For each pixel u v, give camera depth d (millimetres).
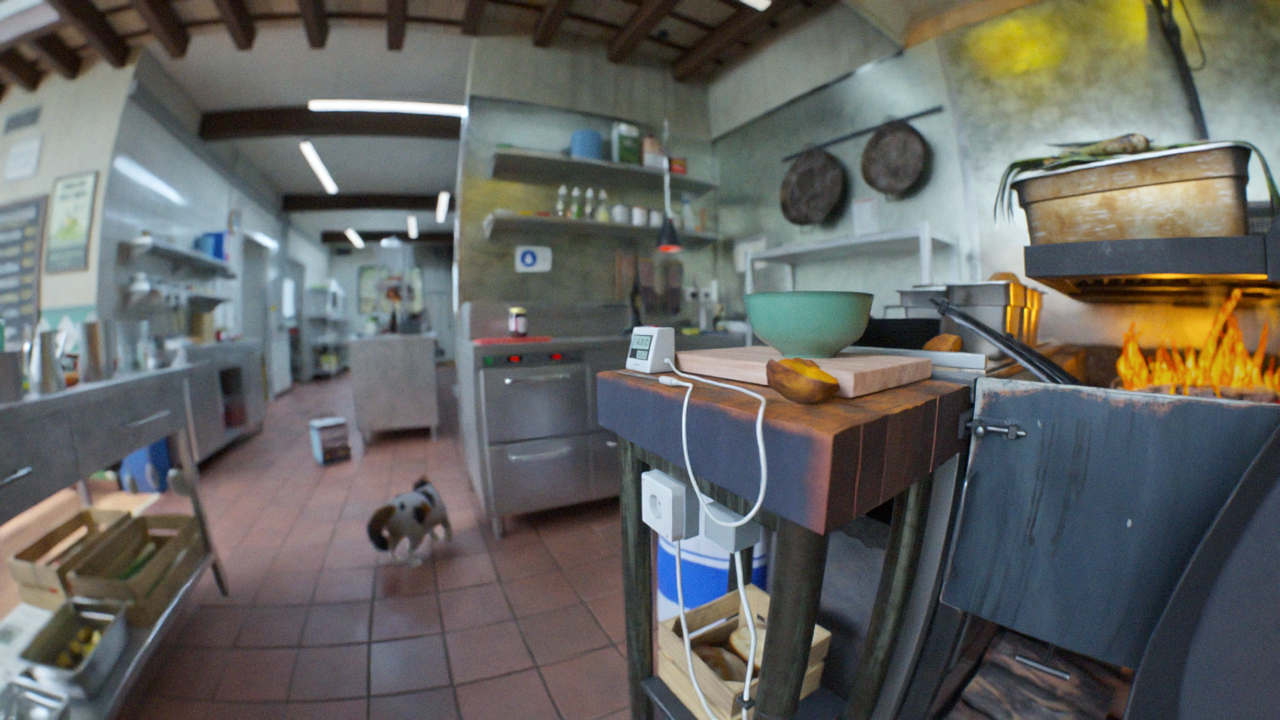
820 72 2102
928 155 1630
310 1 1390
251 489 1846
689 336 2152
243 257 4614
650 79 2767
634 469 715
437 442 3244
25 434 219
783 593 392
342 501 1941
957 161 1508
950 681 764
